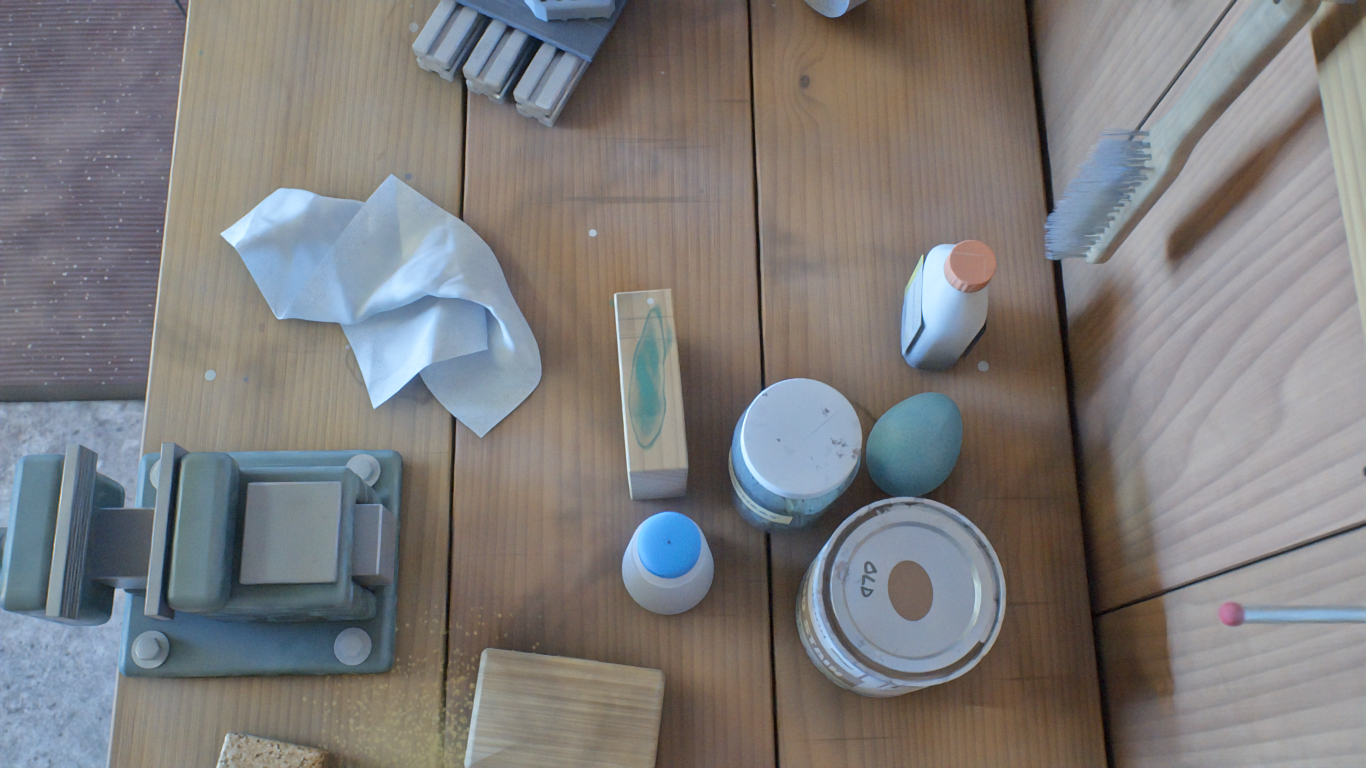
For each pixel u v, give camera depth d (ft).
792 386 2.520
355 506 2.564
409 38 3.199
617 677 2.563
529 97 3.053
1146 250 2.523
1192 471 2.318
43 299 6.192
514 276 3.019
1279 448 1.993
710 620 2.794
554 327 2.984
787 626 2.792
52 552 2.380
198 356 2.952
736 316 2.998
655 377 2.645
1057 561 2.842
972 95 3.175
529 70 3.062
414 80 3.166
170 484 2.407
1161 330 2.453
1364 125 1.617
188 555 2.374
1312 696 1.899
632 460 2.596
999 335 2.994
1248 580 2.101
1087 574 2.894
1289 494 1.963
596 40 3.066
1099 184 2.117
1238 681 2.142
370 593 2.670
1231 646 2.166
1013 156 3.128
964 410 2.940
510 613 2.792
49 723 5.641
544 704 2.551
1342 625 1.813
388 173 3.092
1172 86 2.387
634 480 2.661
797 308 3.006
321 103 3.144
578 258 3.035
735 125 3.142
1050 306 3.016
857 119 3.151
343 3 3.226
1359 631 1.769
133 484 5.955
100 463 5.981
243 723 2.718
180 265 3.016
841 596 2.411
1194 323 2.302
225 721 2.718
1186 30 2.319
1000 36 3.224
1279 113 1.980
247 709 2.726
